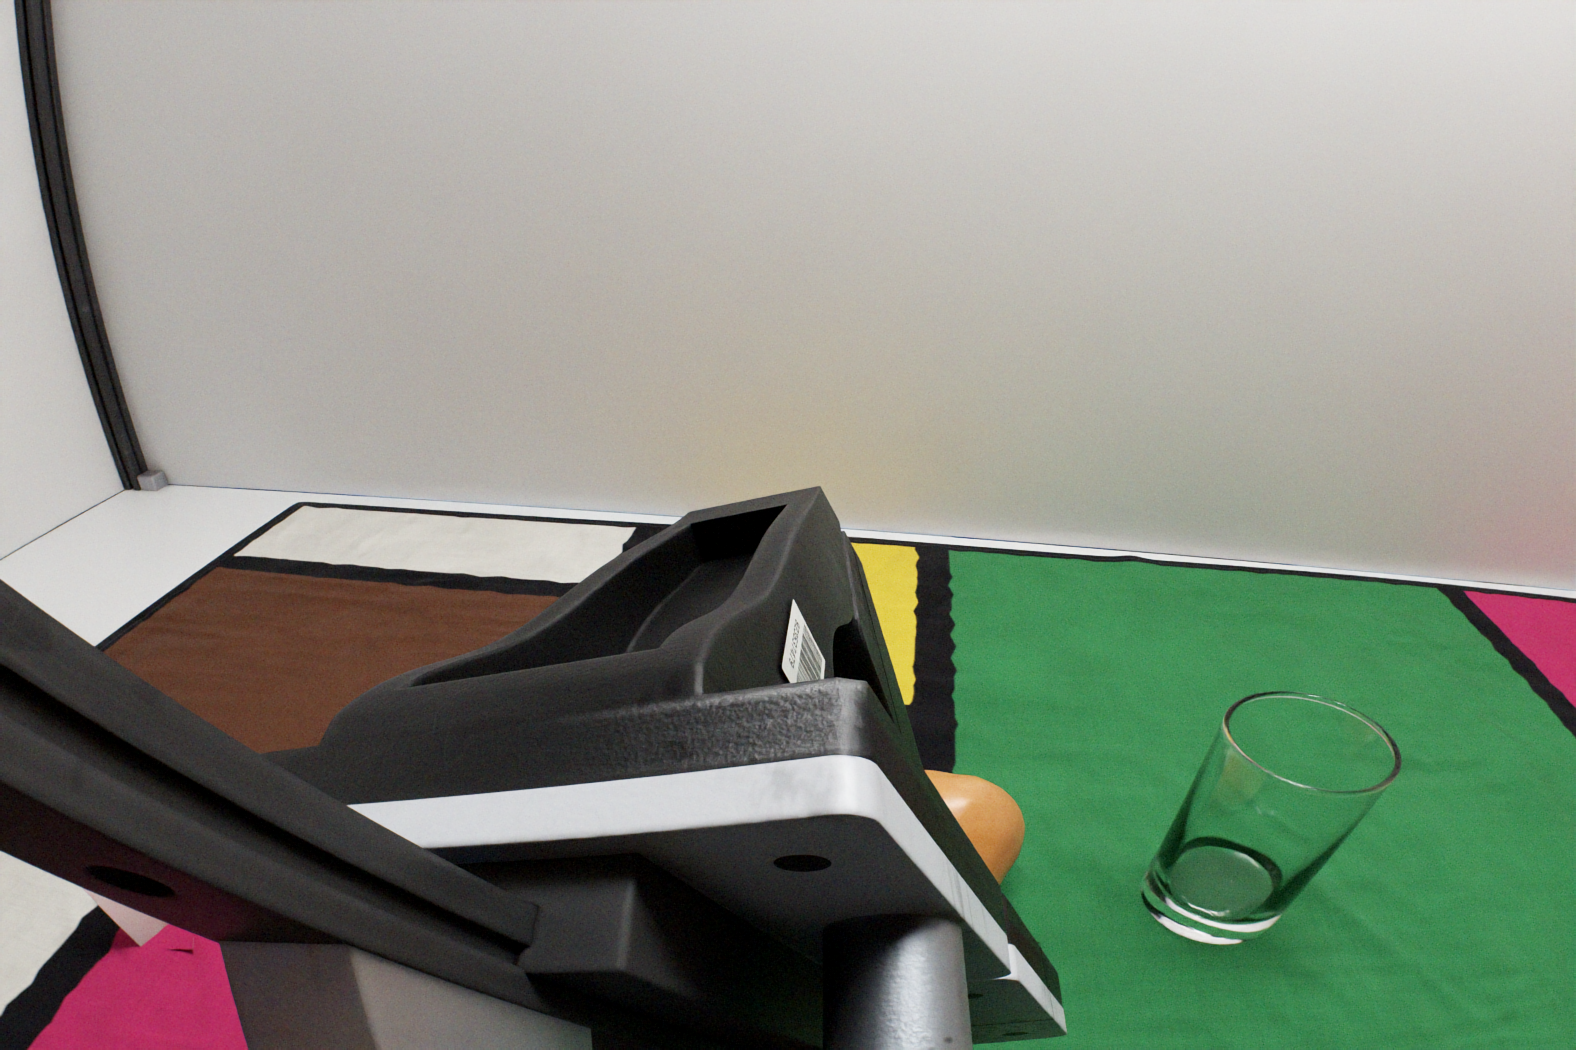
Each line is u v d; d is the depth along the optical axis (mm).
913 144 526
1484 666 566
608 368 637
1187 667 549
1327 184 516
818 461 674
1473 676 553
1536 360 572
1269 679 540
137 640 496
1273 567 693
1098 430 642
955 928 56
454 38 489
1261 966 335
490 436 677
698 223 567
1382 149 496
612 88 511
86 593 543
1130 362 608
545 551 642
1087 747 472
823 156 534
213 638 506
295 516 674
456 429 675
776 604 75
